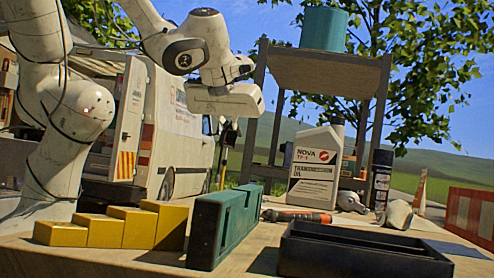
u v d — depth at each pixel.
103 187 8.353
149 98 8.399
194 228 0.700
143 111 8.400
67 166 1.467
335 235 0.979
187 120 10.169
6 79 8.058
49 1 1.409
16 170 4.855
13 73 8.219
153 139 8.372
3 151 4.870
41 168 1.458
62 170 1.463
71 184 1.482
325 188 2.037
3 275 0.687
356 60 2.559
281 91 3.753
